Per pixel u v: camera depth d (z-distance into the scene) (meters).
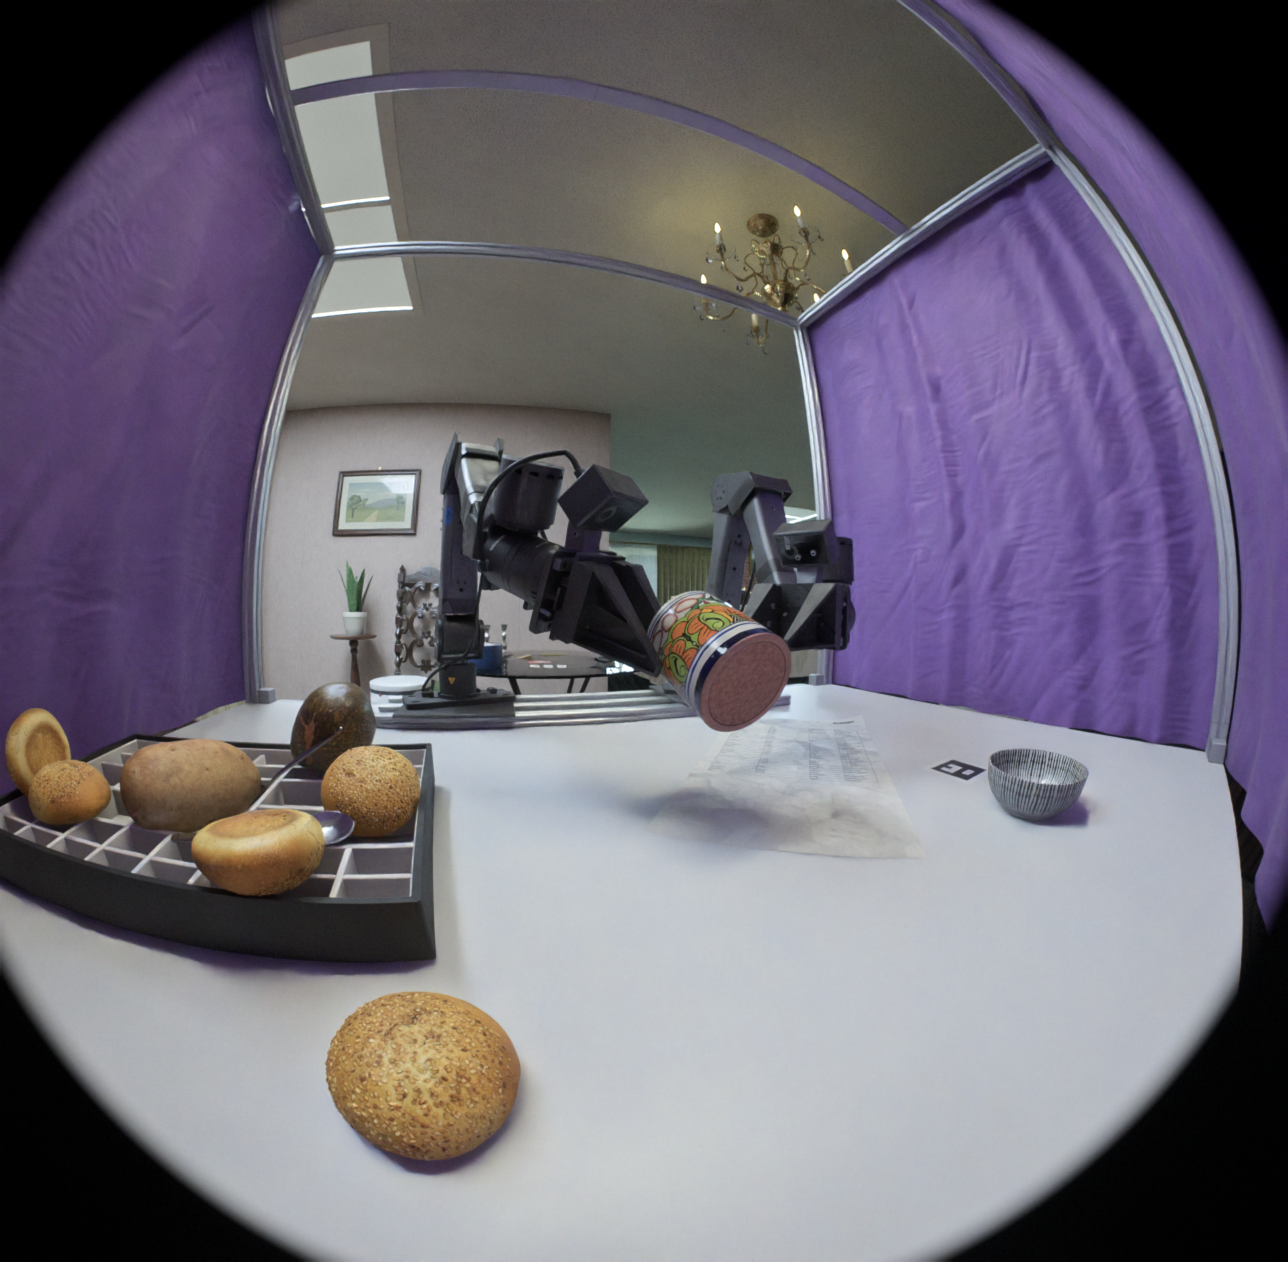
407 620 2.441
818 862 0.245
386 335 1.681
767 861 0.255
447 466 0.590
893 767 0.403
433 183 0.821
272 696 0.613
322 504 2.328
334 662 2.381
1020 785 0.225
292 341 0.582
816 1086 0.079
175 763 0.159
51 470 0.131
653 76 0.484
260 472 0.586
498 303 1.589
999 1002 0.083
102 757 0.169
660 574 7.608
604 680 2.919
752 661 0.285
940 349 0.602
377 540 2.458
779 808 0.338
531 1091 0.085
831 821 0.301
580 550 0.351
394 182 0.762
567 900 0.217
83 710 0.198
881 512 0.835
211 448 0.448
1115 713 0.329
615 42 0.364
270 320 0.508
